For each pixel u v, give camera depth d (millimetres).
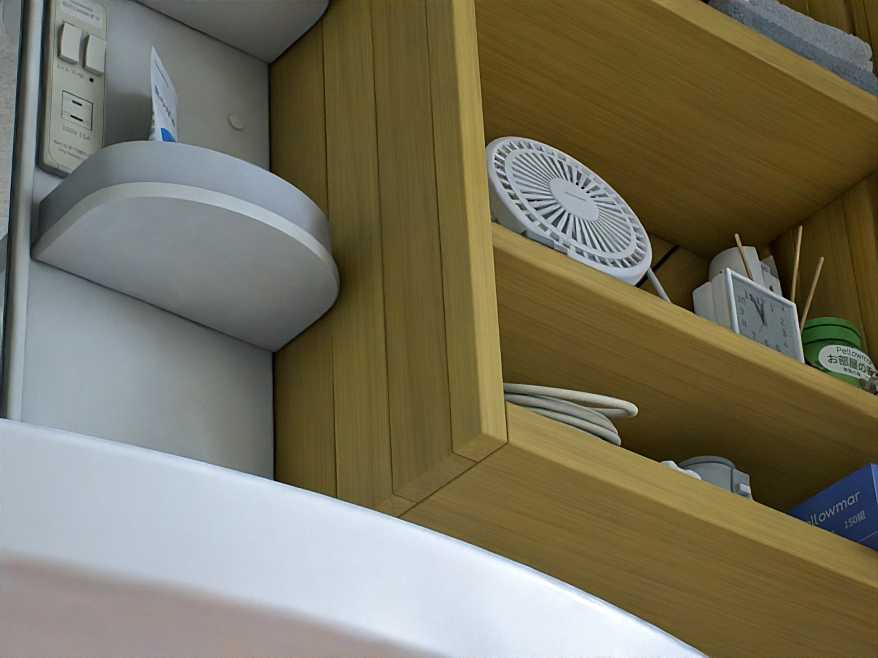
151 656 777
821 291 2010
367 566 806
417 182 1619
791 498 1857
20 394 1511
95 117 1672
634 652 878
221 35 1797
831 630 1702
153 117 1648
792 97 1923
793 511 1723
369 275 1628
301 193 1616
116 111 1700
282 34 1800
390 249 1618
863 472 1682
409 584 813
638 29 1849
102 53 1698
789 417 1764
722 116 1937
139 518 767
